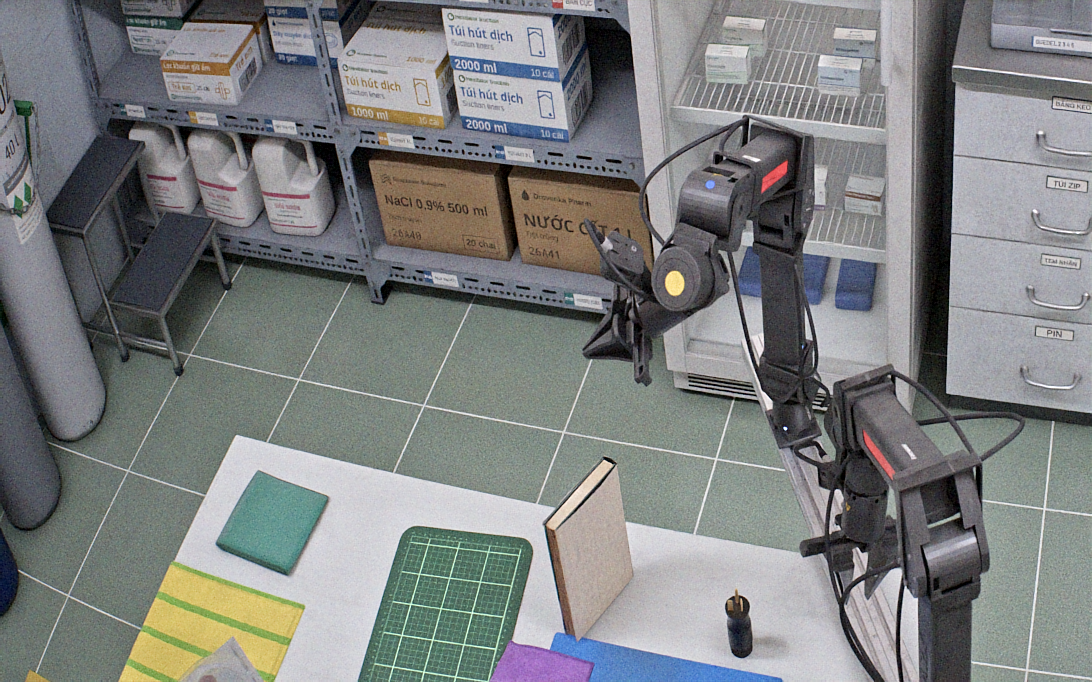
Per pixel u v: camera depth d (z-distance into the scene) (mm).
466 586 2001
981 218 3099
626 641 1941
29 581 3065
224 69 3472
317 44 3337
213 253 3951
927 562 1485
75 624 2990
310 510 2082
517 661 1904
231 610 1955
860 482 1739
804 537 3236
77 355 3336
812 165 1905
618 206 3495
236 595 1975
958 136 2995
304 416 3501
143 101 3577
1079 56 2886
